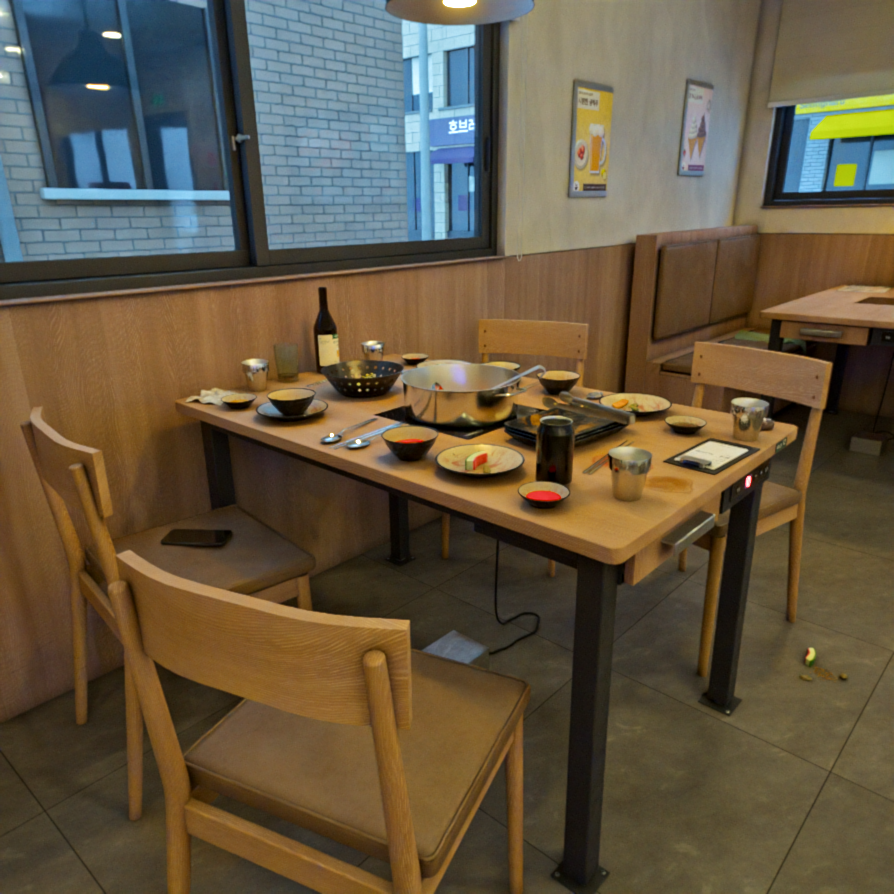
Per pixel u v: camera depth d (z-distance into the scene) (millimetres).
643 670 1951
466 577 2439
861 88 3858
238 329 2045
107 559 1340
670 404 1691
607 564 1125
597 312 3493
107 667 1969
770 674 1934
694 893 1335
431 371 1819
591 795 1268
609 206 3370
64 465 1335
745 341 4069
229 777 1018
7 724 1788
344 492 2486
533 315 3102
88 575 1657
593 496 1230
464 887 1347
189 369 1959
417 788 987
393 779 786
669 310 3608
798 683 1899
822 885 1353
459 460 1385
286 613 765
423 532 2775
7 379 1639
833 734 1722
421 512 2819
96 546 1330
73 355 1732
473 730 1092
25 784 1605
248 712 1136
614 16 3078
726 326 4328
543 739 1706
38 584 1786
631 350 3680
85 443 1796
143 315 1836
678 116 3671
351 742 1068
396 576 2451
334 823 941
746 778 1592
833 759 1647
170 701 1854
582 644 1189
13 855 1435
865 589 2349
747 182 4352
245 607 781
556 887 1346
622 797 1542
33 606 1789
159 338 1879
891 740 1705
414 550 2632
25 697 1824
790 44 4025
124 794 1570
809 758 1649
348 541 2552
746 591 1719
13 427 1669
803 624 2159
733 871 1378
